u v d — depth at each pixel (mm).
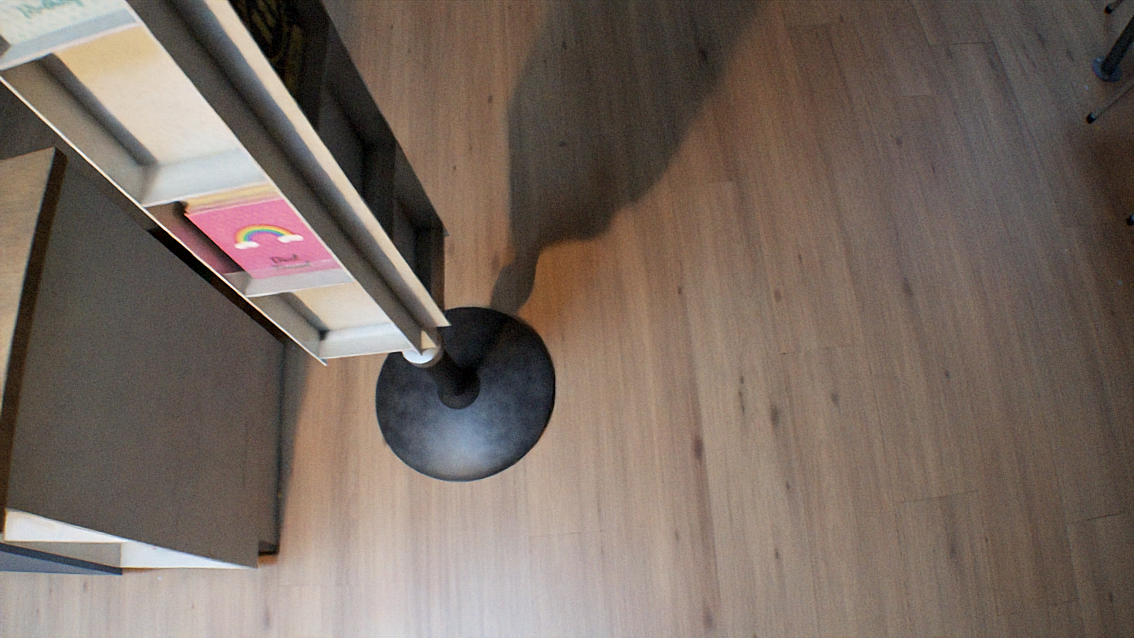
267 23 722
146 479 1303
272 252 946
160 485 1343
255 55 660
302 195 839
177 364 1454
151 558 1677
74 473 1113
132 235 1343
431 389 1798
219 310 1640
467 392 1759
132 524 1241
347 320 1208
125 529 1219
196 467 1473
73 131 675
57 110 651
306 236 916
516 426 1747
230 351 1668
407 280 1093
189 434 1465
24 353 1022
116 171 743
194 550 1418
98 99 686
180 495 1403
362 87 948
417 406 1793
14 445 989
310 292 1110
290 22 779
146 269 1380
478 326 1849
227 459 1597
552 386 1785
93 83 664
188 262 2070
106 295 1251
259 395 1779
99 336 1221
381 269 1058
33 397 1043
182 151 779
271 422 1826
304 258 966
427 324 1239
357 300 1144
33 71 617
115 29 549
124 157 758
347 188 871
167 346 1426
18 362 1007
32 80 616
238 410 1672
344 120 990
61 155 1138
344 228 952
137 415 1303
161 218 823
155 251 1415
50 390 1083
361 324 1225
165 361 1413
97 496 1160
